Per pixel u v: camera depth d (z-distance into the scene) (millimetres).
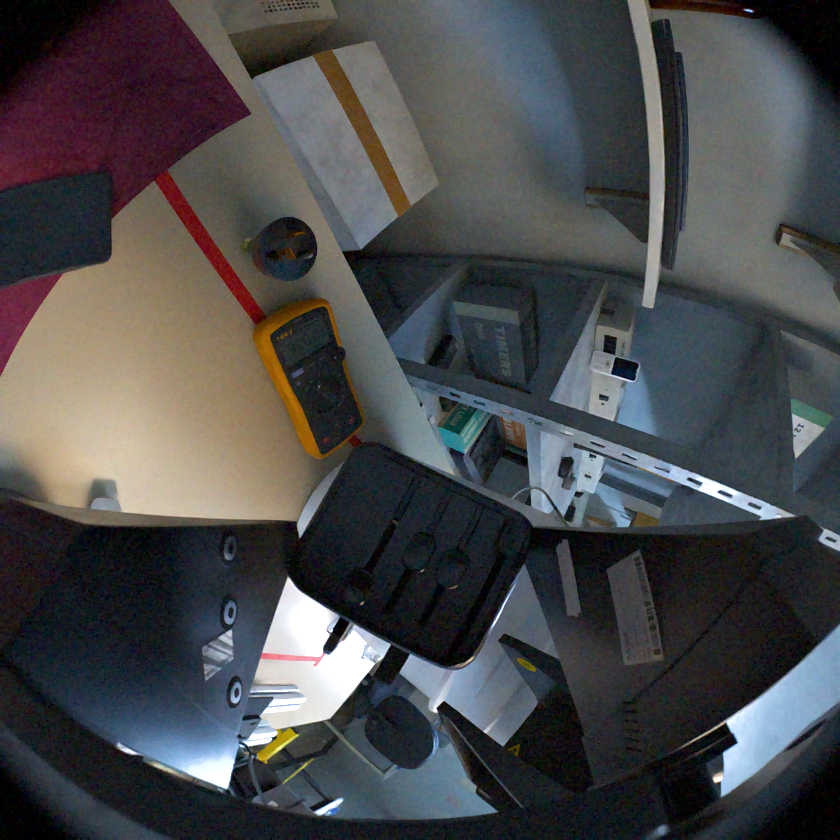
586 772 99
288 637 473
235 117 185
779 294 369
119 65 83
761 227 316
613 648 53
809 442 383
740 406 503
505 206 661
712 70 172
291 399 320
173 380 247
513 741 139
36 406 149
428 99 506
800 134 141
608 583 61
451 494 102
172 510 277
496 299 785
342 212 507
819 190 178
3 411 125
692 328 585
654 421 881
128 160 140
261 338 274
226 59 144
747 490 285
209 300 249
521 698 214
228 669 54
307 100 354
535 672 123
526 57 336
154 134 143
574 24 237
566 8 215
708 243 422
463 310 841
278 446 364
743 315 425
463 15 299
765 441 341
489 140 535
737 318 458
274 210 261
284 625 457
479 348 922
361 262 1054
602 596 62
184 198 193
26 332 129
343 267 349
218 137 186
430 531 98
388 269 1099
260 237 217
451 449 1070
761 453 346
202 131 172
